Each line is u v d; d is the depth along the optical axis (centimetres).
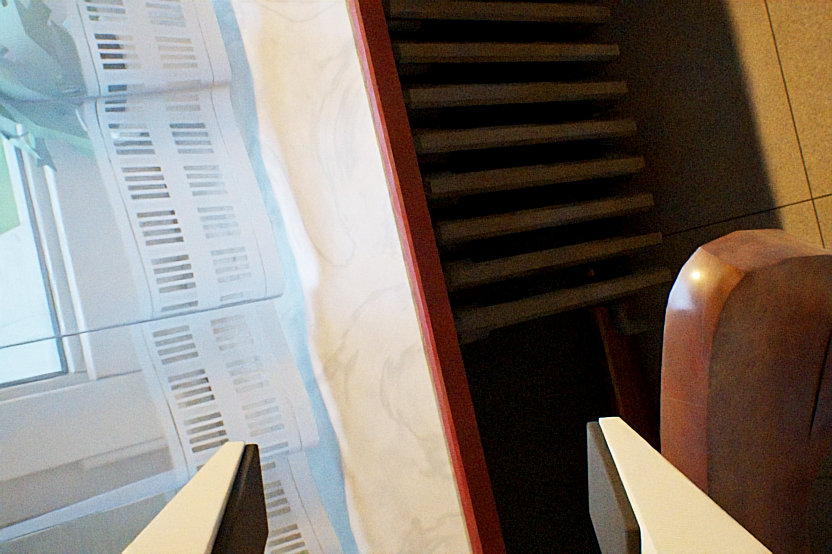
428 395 91.6
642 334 148.1
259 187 105.7
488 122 124.7
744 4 130.4
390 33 106.9
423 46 105.6
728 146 134.5
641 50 141.8
